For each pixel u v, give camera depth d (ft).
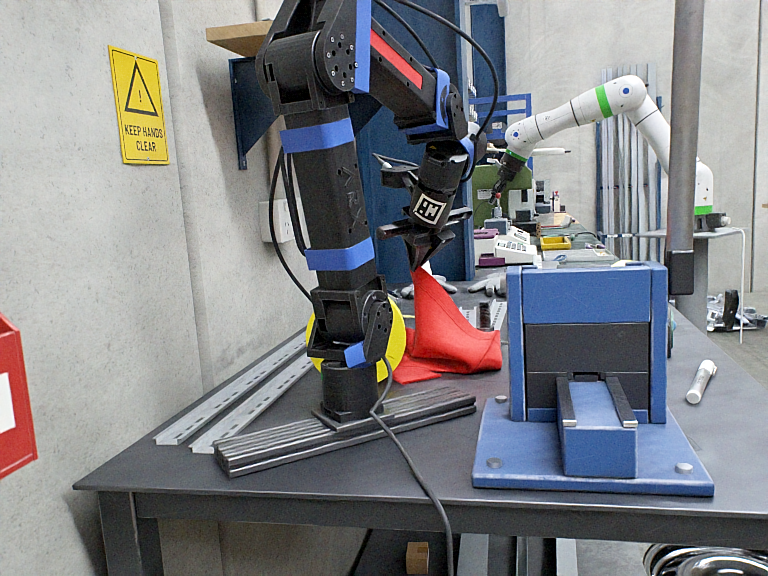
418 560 5.127
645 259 18.964
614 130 19.472
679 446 2.011
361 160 5.924
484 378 2.963
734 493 1.801
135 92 2.584
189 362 2.945
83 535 2.233
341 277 2.241
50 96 2.135
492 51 19.511
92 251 2.314
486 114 19.123
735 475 1.903
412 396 2.564
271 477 2.078
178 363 2.853
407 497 1.892
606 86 8.069
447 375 3.043
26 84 2.035
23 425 1.036
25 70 2.033
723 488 1.832
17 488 1.956
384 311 2.307
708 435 2.193
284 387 2.934
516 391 2.268
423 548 5.259
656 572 5.527
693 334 3.506
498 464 1.937
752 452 2.047
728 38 18.467
